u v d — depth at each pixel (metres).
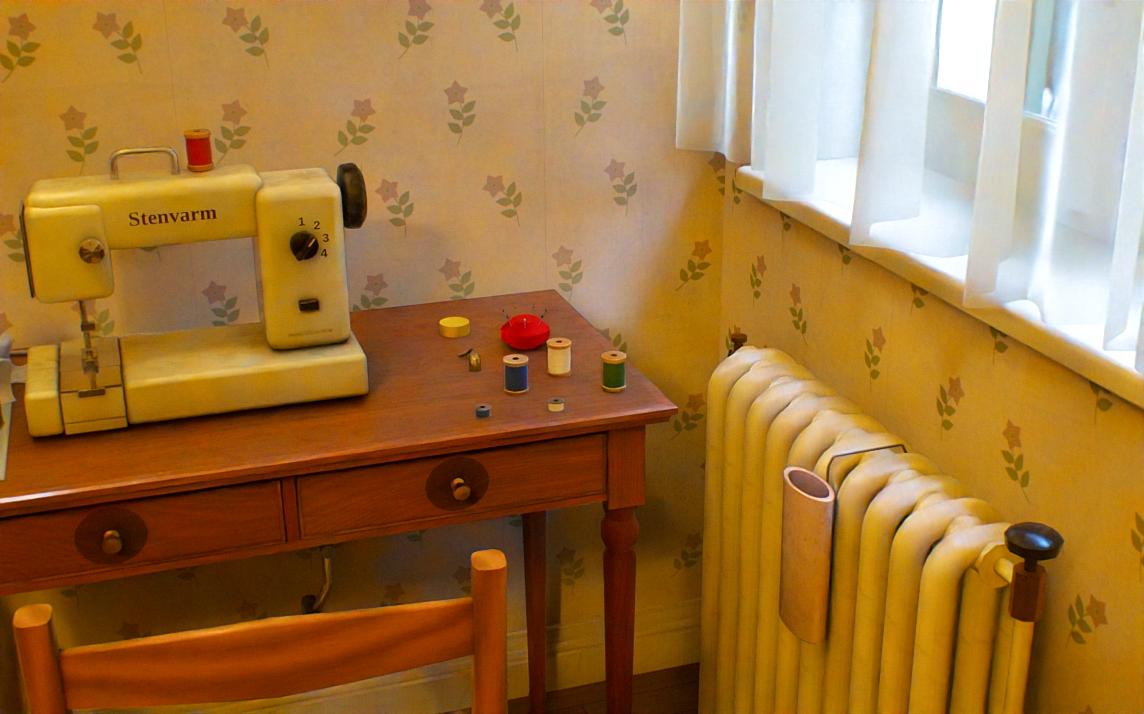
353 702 2.324
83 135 1.911
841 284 1.915
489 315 2.057
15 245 1.931
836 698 1.671
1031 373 1.532
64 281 1.639
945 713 1.570
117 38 1.883
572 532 2.371
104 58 1.887
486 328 2.004
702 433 2.387
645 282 2.256
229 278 2.040
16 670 2.139
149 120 1.932
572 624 2.423
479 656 1.117
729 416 1.859
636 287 2.254
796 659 1.785
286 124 1.992
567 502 1.772
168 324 2.035
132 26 1.884
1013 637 1.399
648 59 2.131
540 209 2.157
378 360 1.889
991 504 1.635
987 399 1.618
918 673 1.467
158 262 2.000
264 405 1.717
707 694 2.073
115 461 1.598
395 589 2.300
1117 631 1.445
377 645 1.080
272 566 2.216
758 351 1.915
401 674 2.340
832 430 1.686
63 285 1.640
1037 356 1.518
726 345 2.312
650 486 2.389
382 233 2.090
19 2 1.831
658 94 2.155
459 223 2.123
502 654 1.121
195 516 1.622
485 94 2.069
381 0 1.976
